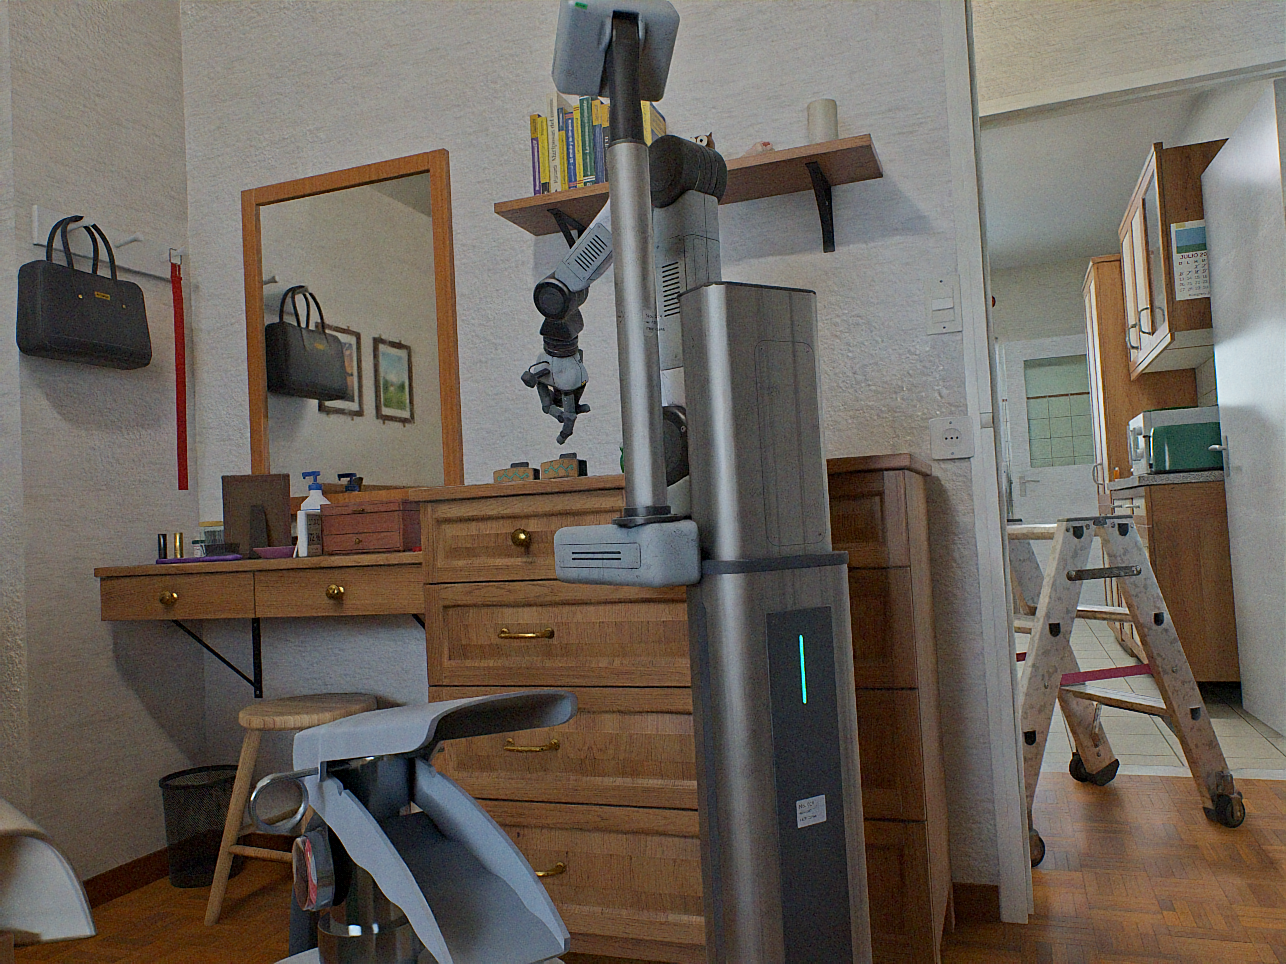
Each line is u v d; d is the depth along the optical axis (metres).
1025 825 1.950
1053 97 3.002
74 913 1.019
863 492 1.569
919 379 1.994
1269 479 3.187
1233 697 3.915
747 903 1.163
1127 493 4.388
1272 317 3.056
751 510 1.209
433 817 0.407
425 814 0.413
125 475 2.426
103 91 2.441
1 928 1.017
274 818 2.243
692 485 1.248
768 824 1.173
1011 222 6.289
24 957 2.004
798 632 1.213
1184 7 2.888
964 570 1.956
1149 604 2.392
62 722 2.225
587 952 1.744
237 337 2.604
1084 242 6.870
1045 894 2.039
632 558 1.199
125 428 2.435
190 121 2.675
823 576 1.243
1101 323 5.119
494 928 0.319
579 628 1.735
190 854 2.493
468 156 2.371
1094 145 5.012
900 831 1.537
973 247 1.958
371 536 2.135
